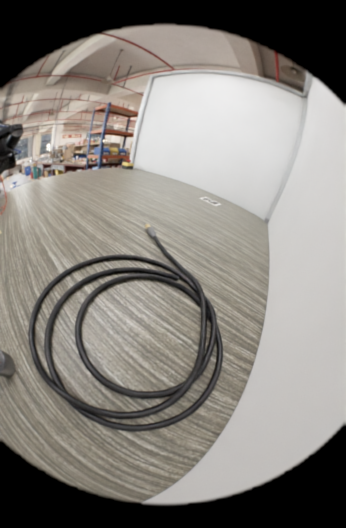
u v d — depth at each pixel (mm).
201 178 845
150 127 818
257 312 202
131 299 178
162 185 695
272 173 569
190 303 193
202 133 670
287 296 160
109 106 1075
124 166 978
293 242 223
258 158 573
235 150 626
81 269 194
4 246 176
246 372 127
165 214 398
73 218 293
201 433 71
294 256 195
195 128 671
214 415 88
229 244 350
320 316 74
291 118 291
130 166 987
